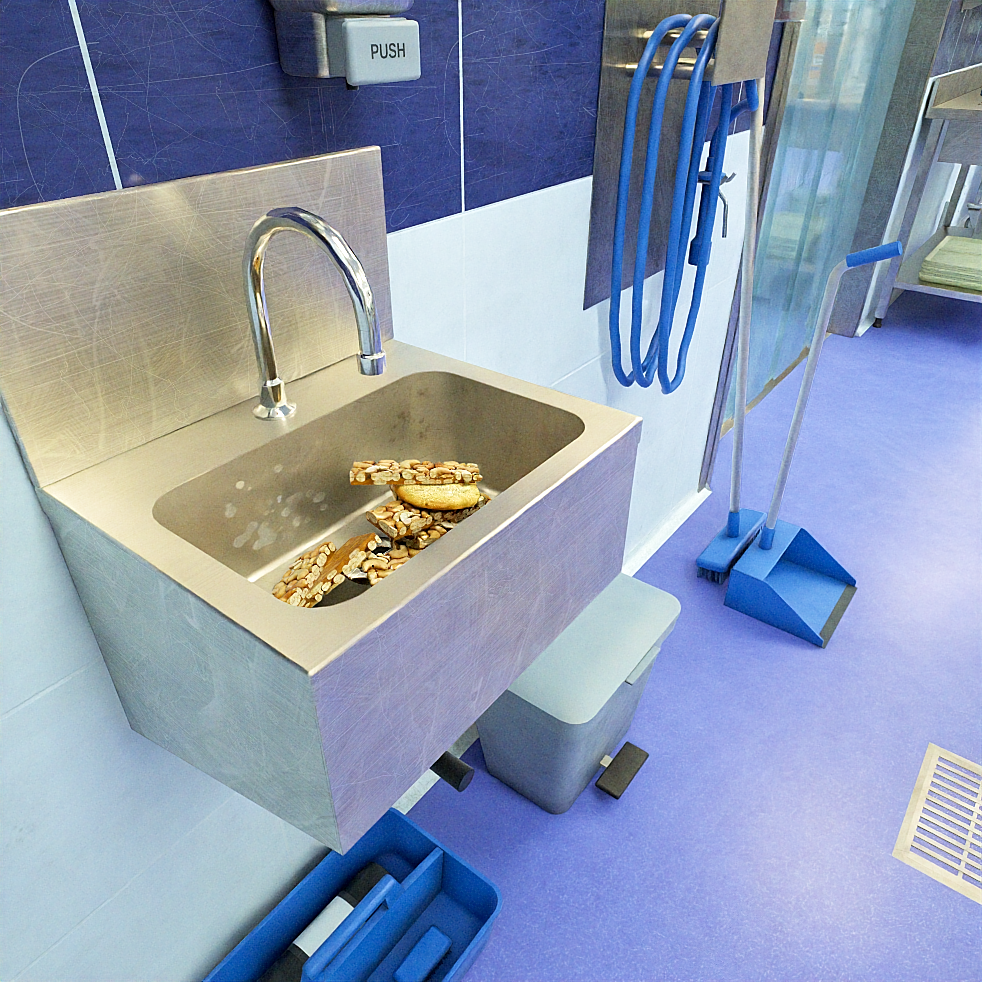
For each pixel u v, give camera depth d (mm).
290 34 664
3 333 573
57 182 580
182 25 614
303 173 739
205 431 723
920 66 2733
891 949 1154
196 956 1052
